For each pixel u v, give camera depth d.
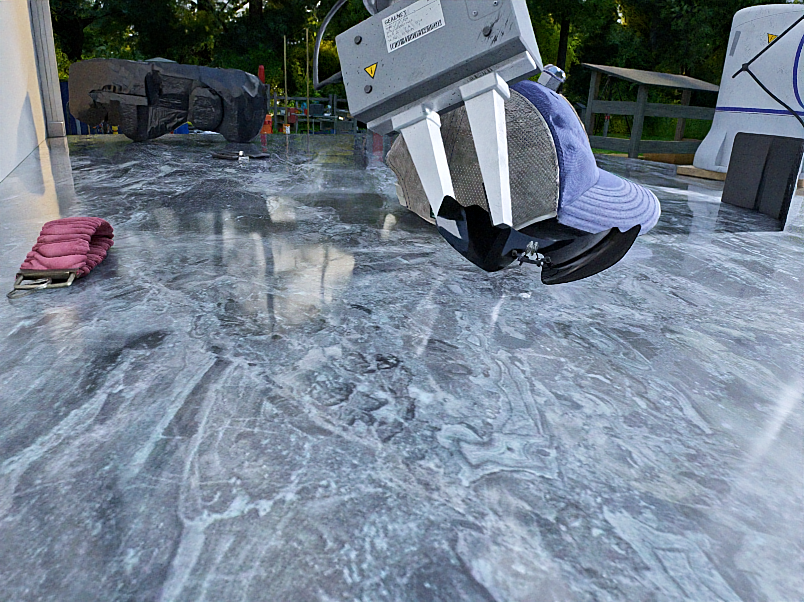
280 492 0.153
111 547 0.130
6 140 0.718
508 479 0.162
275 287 0.318
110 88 1.193
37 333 0.244
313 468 0.163
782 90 0.870
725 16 25.875
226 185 0.670
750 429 0.192
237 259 0.369
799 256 0.446
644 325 0.284
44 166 0.792
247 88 1.223
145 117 1.244
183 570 0.125
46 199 0.548
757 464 0.172
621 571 0.130
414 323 0.275
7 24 0.842
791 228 0.563
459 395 0.208
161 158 0.930
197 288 0.311
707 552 0.136
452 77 0.379
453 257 0.395
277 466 0.164
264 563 0.129
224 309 0.282
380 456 0.171
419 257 0.391
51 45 1.290
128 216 0.484
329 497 0.152
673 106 3.823
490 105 0.373
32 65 1.156
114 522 0.138
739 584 0.126
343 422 0.188
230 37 17.414
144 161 0.882
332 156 1.056
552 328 0.275
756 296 0.338
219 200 0.573
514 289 0.332
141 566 0.125
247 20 17.528
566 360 0.241
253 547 0.133
